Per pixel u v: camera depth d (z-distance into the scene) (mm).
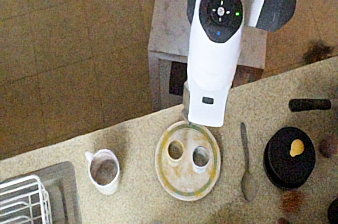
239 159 1230
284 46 2333
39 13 2415
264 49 1532
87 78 2302
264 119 1261
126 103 2259
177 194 1183
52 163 1236
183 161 1217
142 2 2423
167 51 1536
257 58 1522
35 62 2333
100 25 2388
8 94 2285
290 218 1182
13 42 2368
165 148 1223
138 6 2417
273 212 1187
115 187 1175
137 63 2321
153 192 1208
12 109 2262
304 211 1187
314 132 1248
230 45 661
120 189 1212
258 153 1233
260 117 1263
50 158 1240
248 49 1533
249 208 1191
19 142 2212
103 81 2296
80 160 1237
